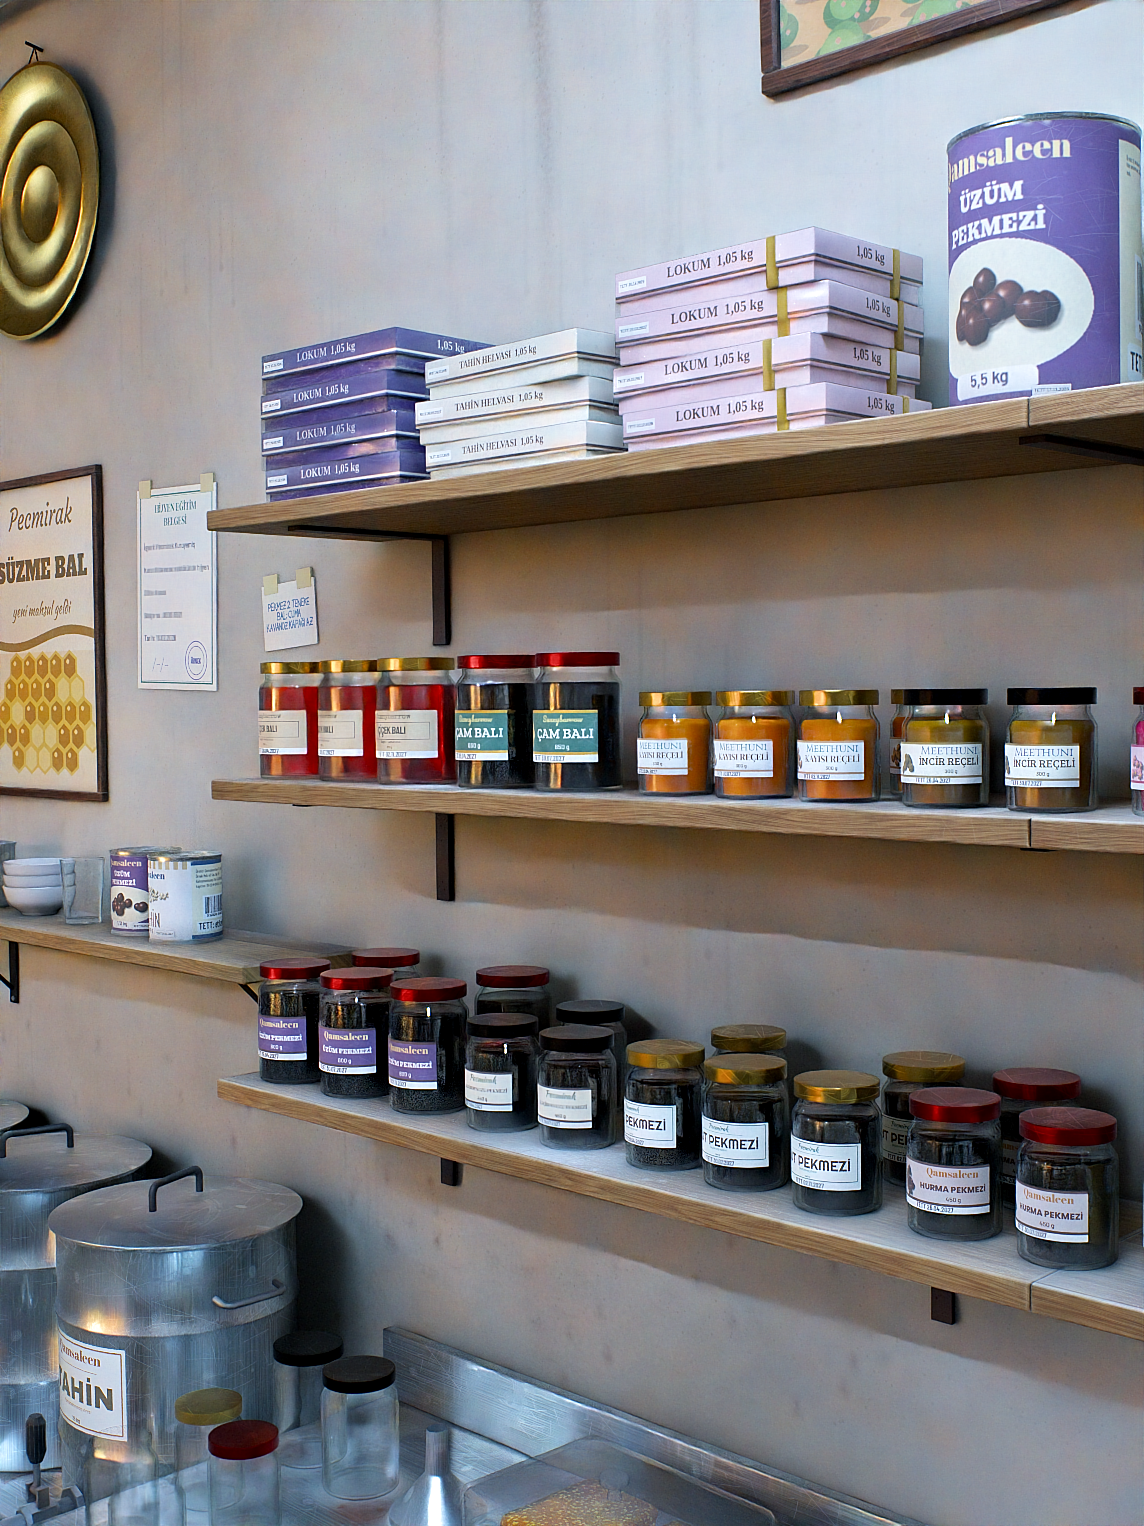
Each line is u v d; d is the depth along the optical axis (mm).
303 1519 1987
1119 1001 1609
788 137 1838
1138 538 1582
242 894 2563
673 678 1973
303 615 2435
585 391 1758
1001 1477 1710
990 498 1685
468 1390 2219
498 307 2150
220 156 2545
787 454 1515
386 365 1965
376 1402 2316
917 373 1662
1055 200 1405
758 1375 1919
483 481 1781
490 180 2153
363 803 1931
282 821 2490
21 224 2935
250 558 2523
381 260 2301
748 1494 1905
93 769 2834
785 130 1840
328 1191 2444
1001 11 1641
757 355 1592
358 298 2336
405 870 2306
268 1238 2279
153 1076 2746
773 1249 1899
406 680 2292
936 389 1723
